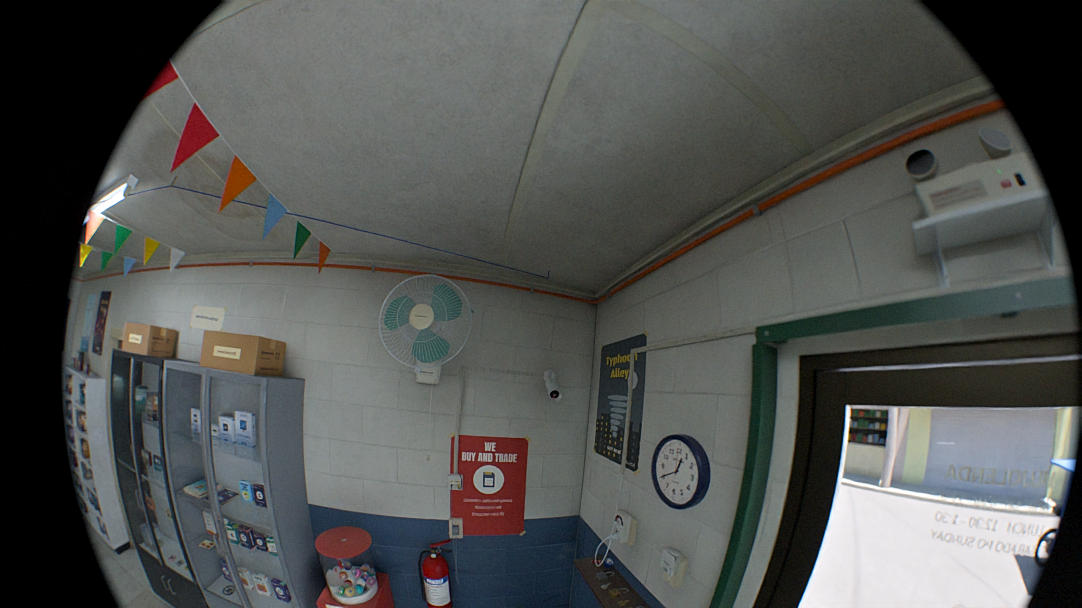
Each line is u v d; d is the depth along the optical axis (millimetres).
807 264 440
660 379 951
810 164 362
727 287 678
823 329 360
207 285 635
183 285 520
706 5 135
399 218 807
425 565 1022
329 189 558
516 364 1381
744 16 130
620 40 238
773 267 530
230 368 599
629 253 1056
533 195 728
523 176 634
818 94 208
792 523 421
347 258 1022
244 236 621
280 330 896
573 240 996
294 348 933
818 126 277
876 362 306
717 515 619
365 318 1094
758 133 367
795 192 429
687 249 821
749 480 482
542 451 1415
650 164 554
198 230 400
